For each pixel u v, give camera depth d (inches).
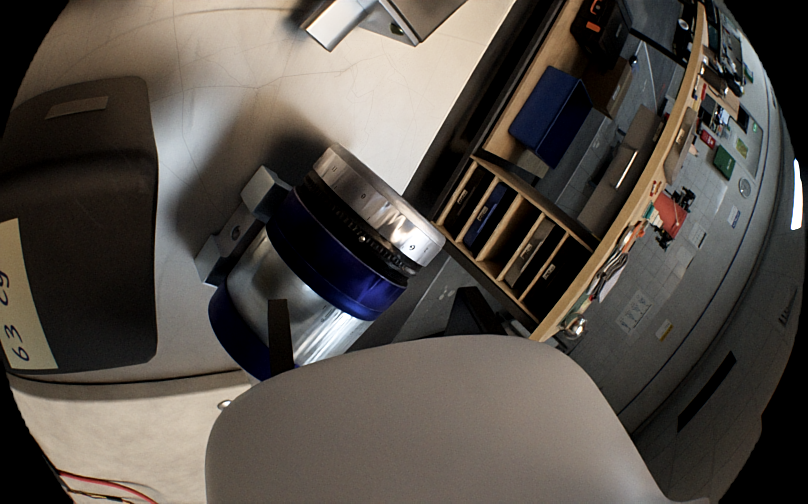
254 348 3.80
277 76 3.92
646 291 171.58
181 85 3.17
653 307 167.87
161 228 4.10
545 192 108.91
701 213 145.74
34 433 2.18
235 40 3.24
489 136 58.28
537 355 2.02
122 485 5.59
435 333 124.56
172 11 2.45
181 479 7.72
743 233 121.98
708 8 40.19
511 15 52.04
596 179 139.32
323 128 4.88
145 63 2.66
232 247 4.57
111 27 1.97
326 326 3.89
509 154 64.79
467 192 60.46
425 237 3.86
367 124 5.31
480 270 57.91
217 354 6.35
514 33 55.61
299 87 4.22
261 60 3.63
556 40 50.99
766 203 103.27
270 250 3.85
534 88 56.00
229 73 3.48
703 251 145.23
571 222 57.60
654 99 140.07
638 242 175.70
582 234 53.17
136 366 5.03
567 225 51.03
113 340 2.00
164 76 2.94
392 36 3.64
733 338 108.20
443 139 63.71
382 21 3.35
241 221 4.63
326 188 3.76
